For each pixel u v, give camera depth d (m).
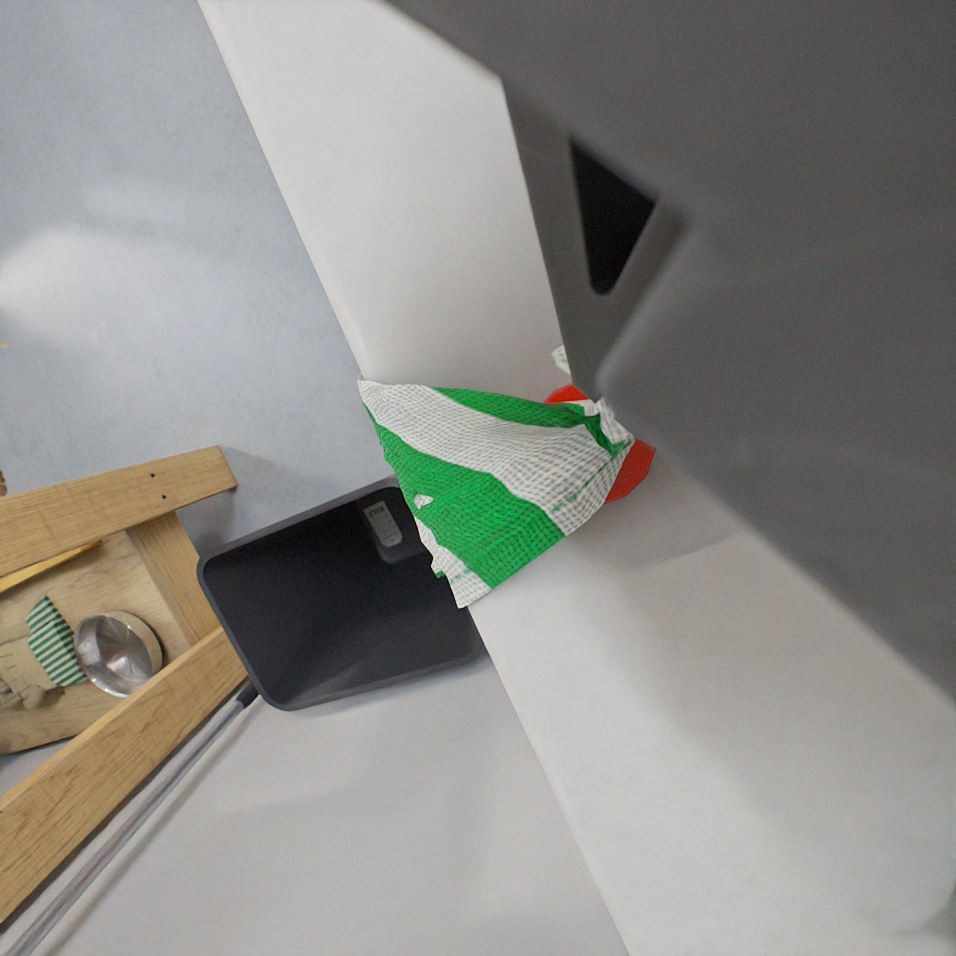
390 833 0.370
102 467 0.996
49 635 0.778
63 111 0.832
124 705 0.611
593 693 0.104
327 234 0.090
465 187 0.084
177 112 0.800
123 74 0.799
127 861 0.462
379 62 0.082
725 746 0.101
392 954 0.278
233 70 0.087
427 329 0.091
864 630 0.091
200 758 0.612
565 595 0.099
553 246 0.051
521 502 0.087
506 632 0.103
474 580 0.099
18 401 0.994
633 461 0.083
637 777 0.107
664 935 0.116
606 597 0.098
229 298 0.863
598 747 0.107
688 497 0.091
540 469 0.082
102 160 0.841
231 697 0.770
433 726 0.482
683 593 0.095
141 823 0.471
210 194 0.824
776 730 0.099
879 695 0.093
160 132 0.813
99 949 0.365
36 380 0.974
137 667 0.777
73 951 0.372
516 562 0.094
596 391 0.063
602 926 0.250
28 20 0.803
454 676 0.558
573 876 0.282
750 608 0.094
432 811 0.375
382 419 0.095
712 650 0.097
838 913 0.107
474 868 0.313
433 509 0.096
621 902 0.116
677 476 0.090
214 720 0.710
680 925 0.115
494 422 0.078
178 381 0.919
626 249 0.053
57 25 0.797
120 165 0.838
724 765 0.103
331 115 0.085
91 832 0.540
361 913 0.313
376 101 0.083
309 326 0.851
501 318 0.088
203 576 0.554
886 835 0.100
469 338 0.090
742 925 0.112
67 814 0.503
